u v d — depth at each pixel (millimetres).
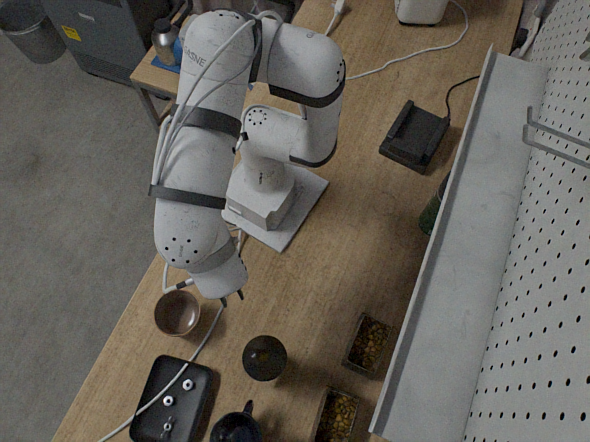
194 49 466
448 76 1138
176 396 818
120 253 1882
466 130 609
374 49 1173
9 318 1765
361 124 1073
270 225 938
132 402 815
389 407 478
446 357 499
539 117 631
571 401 302
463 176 595
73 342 1729
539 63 744
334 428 786
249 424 790
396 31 1201
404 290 907
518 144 617
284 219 957
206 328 873
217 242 573
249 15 499
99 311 1781
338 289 907
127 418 804
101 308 1786
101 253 1882
